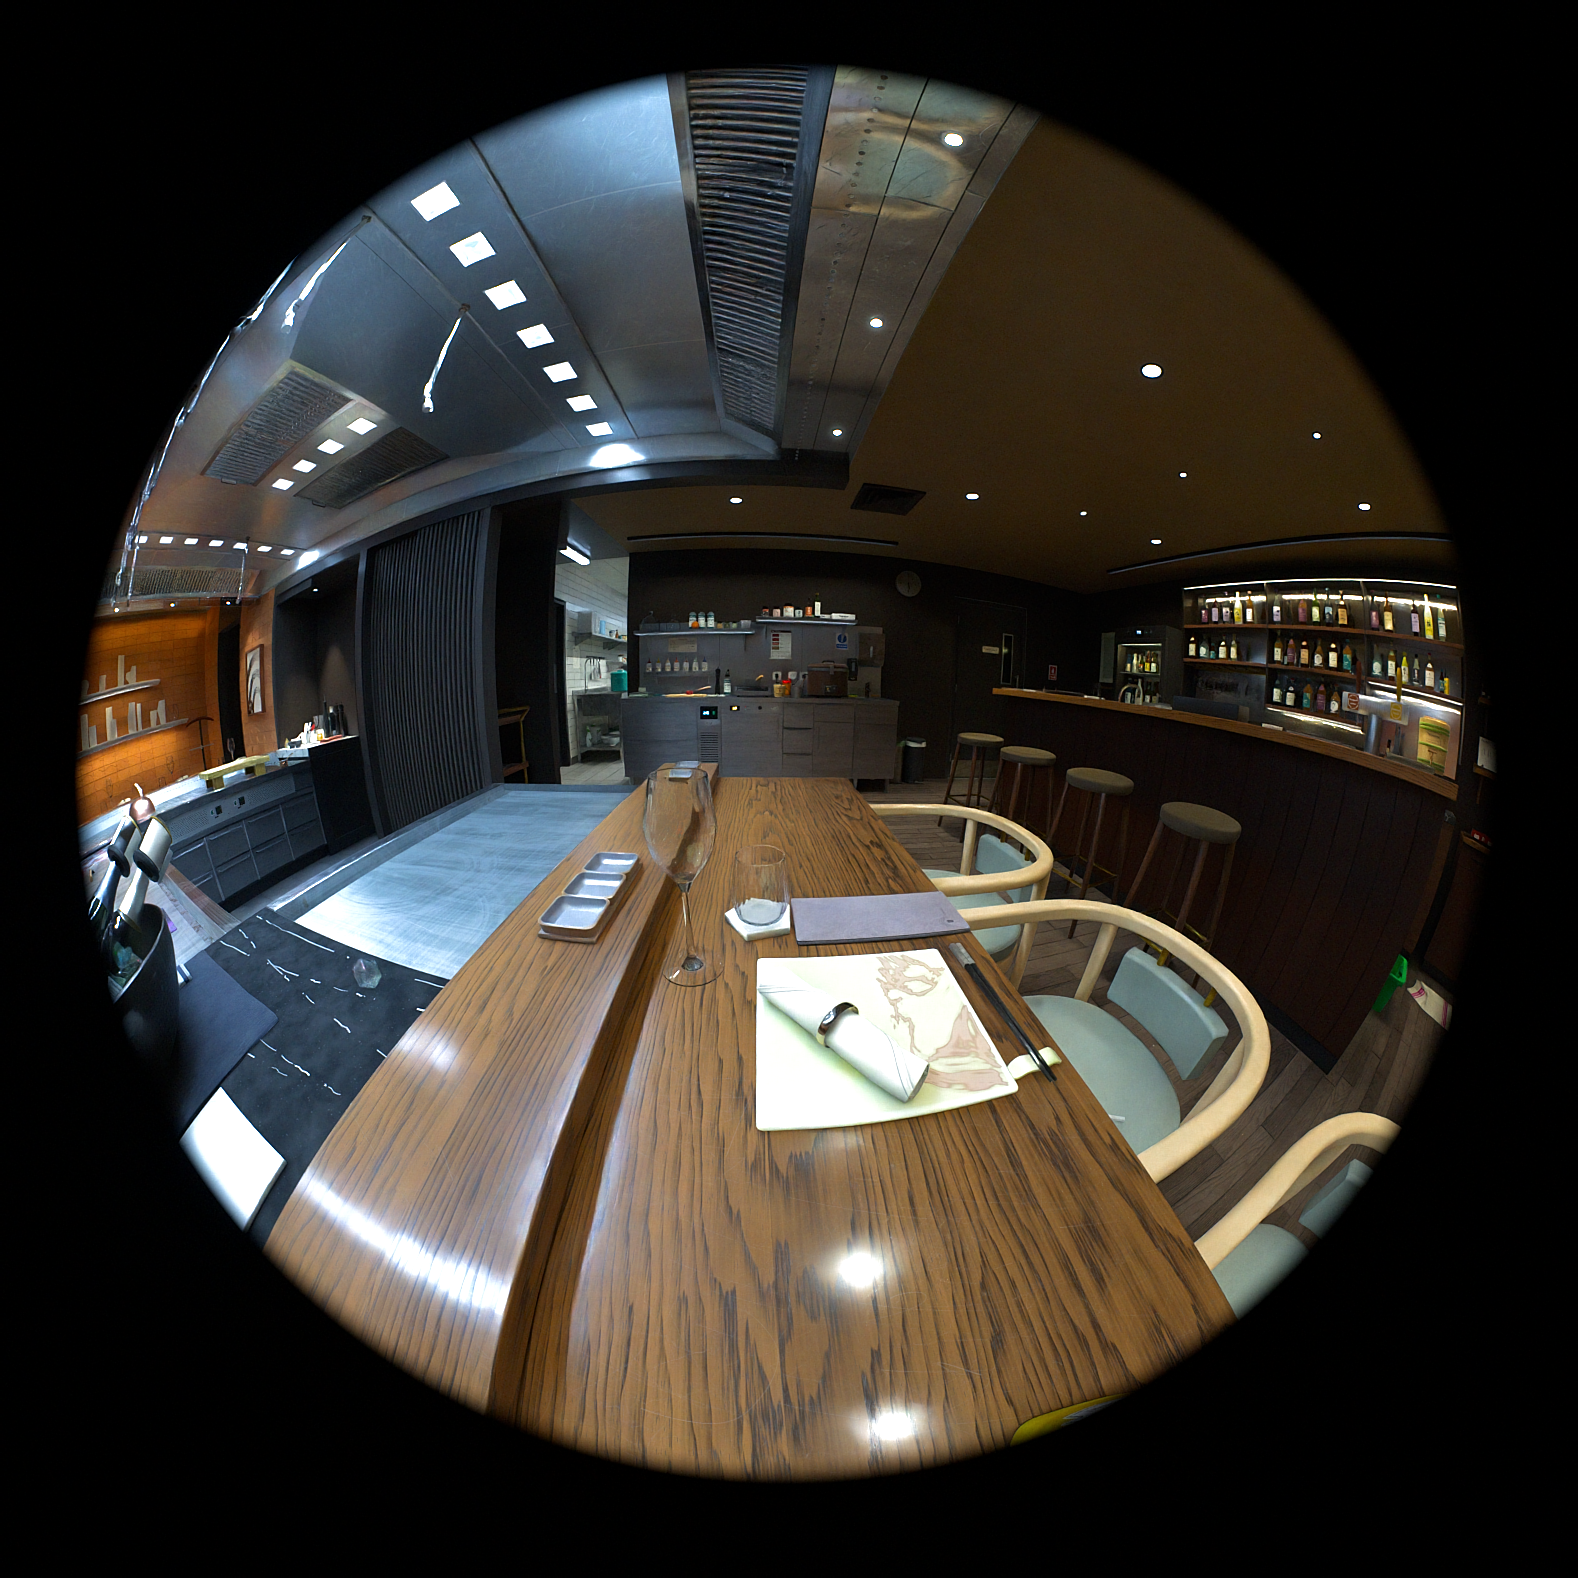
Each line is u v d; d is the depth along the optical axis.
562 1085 0.215
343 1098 0.153
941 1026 0.325
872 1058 0.265
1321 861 0.591
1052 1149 0.184
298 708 1.794
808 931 0.499
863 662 4.130
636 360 0.931
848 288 0.547
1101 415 1.054
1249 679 2.010
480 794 1.130
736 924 0.503
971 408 1.326
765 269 0.515
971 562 3.816
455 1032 0.231
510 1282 0.064
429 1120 0.145
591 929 0.388
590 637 5.010
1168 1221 0.078
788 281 0.540
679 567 3.888
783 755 3.776
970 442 1.629
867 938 0.485
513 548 2.188
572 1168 0.178
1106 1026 0.580
